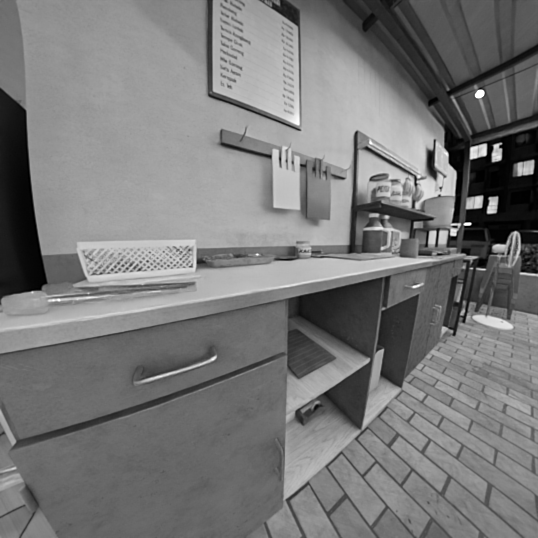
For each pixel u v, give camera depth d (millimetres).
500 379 933
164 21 506
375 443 685
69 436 188
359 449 667
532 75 1153
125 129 519
